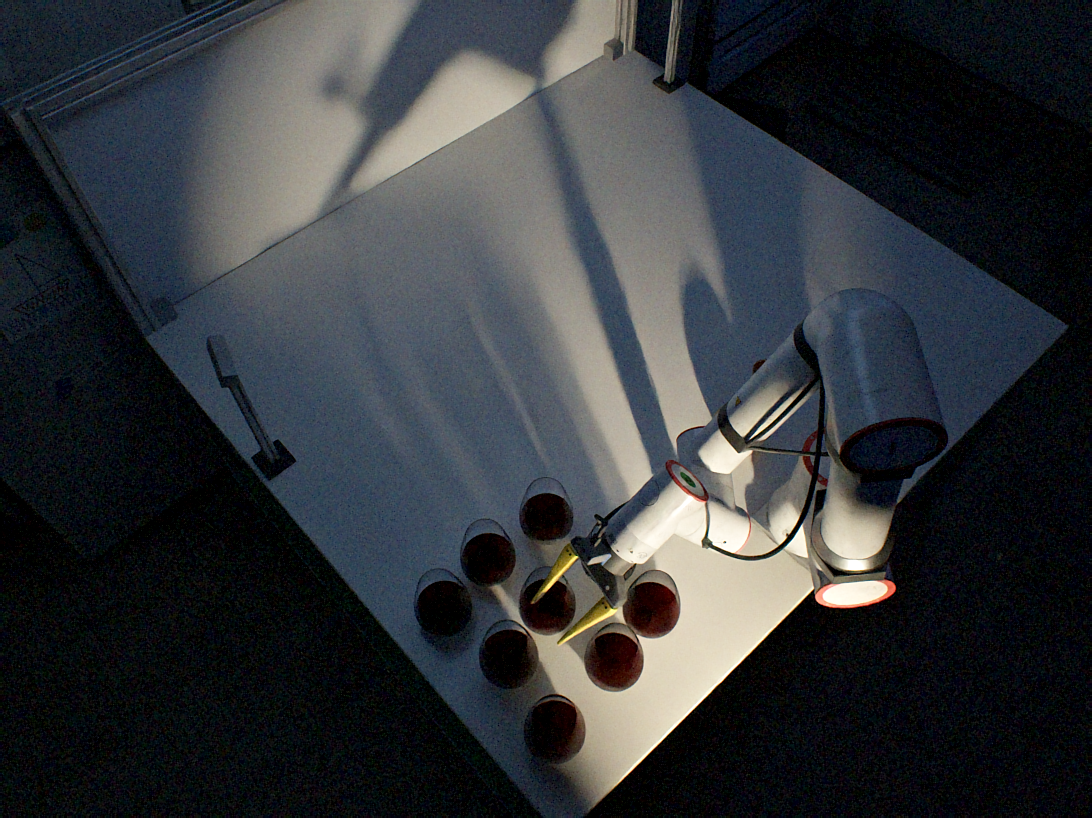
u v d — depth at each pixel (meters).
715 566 1.541
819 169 2.088
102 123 1.521
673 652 1.459
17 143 1.516
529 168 2.099
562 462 1.658
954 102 3.405
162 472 2.258
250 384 1.764
